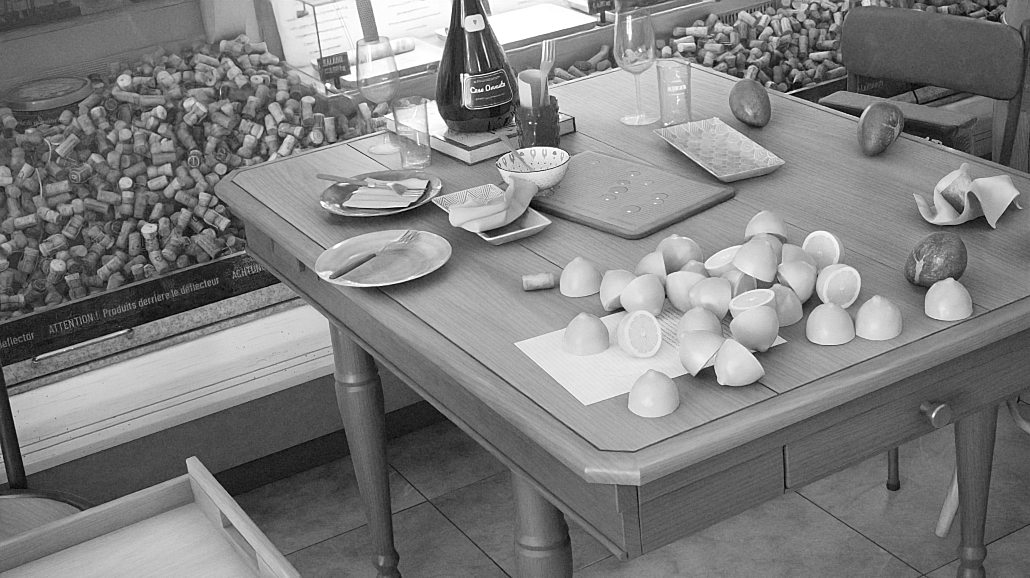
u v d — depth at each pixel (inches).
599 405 75.29
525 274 90.52
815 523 117.21
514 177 99.05
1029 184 95.49
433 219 99.96
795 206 95.96
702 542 116.39
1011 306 80.62
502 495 125.16
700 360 75.45
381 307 88.63
